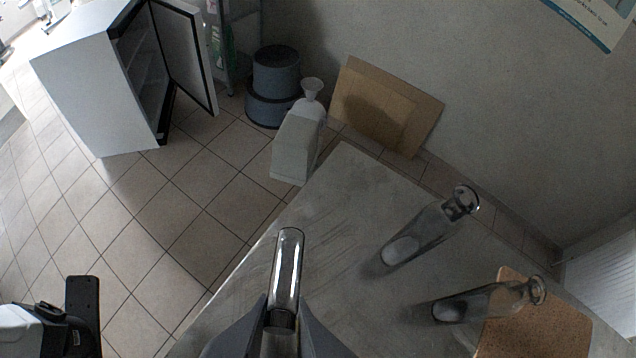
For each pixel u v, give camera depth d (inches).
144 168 55.37
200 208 52.39
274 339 12.22
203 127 63.26
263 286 13.62
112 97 41.24
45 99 64.18
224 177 56.74
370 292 14.05
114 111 44.24
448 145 58.42
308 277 14.17
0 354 3.02
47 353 5.69
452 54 42.52
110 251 44.40
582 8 20.48
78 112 40.61
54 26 92.82
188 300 42.74
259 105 59.37
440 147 60.34
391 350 12.39
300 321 5.90
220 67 67.82
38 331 5.37
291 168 53.08
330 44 57.08
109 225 47.13
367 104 61.64
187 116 64.70
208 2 50.55
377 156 64.53
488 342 12.54
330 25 53.06
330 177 17.63
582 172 37.93
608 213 37.02
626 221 32.37
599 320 13.01
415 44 45.66
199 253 47.63
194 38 40.85
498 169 53.44
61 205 46.90
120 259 44.05
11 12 81.57
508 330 12.93
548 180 45.52
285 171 54.66
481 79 42.28
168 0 39.97
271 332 5.98
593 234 42.99
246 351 4.05
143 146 55.63
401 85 54.28
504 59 36.51
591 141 32.90
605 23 18.85
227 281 13.49
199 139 61.23
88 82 36.16
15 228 40.51
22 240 39.73
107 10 34.00
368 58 54.46
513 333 12.80
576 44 25.16
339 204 16.69
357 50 54.44
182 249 47.48
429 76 49.05
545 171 44.83
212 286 44.82
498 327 13.05
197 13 36.99
